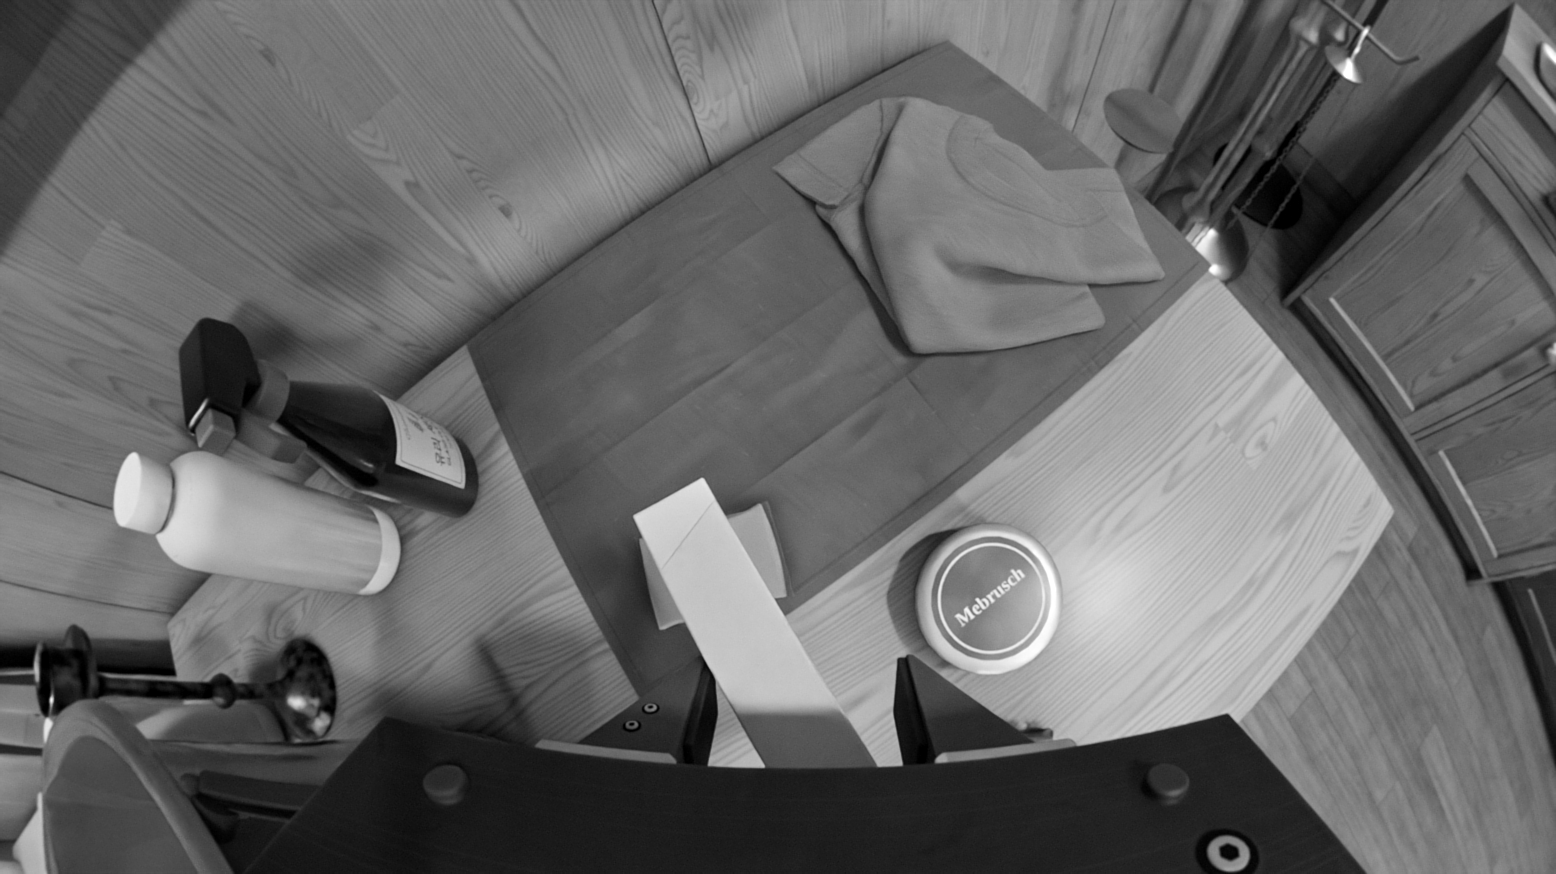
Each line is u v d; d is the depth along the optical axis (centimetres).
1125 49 71.7
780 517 36.6
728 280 43.0
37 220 14.9
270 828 12.8
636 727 9.9
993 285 38.9
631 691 34.2
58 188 15.1
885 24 45.6
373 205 32.0
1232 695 28.0
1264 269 122.6
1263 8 88.1
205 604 41.0
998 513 34.7
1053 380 36.9
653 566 34.6
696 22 36.1
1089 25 61.7
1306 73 75.1
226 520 24.0
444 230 37.3
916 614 31.4
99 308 21.2
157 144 18.8
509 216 40.1
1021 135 44.0
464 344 47.1
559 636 36.0
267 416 24.2
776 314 41.5
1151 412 35.1
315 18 21.0
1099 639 31.0
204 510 22.8
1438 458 85.8
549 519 38.8
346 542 33.5
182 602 42.9
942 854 5.2
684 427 39.6
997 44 55.9
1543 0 32.5
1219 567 30.9
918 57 48.6
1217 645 29.3
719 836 5.7
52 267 17.1
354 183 29.9
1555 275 42.8
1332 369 110.8
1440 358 77.9
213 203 23.8
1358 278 92.5
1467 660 76.4
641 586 36.3
